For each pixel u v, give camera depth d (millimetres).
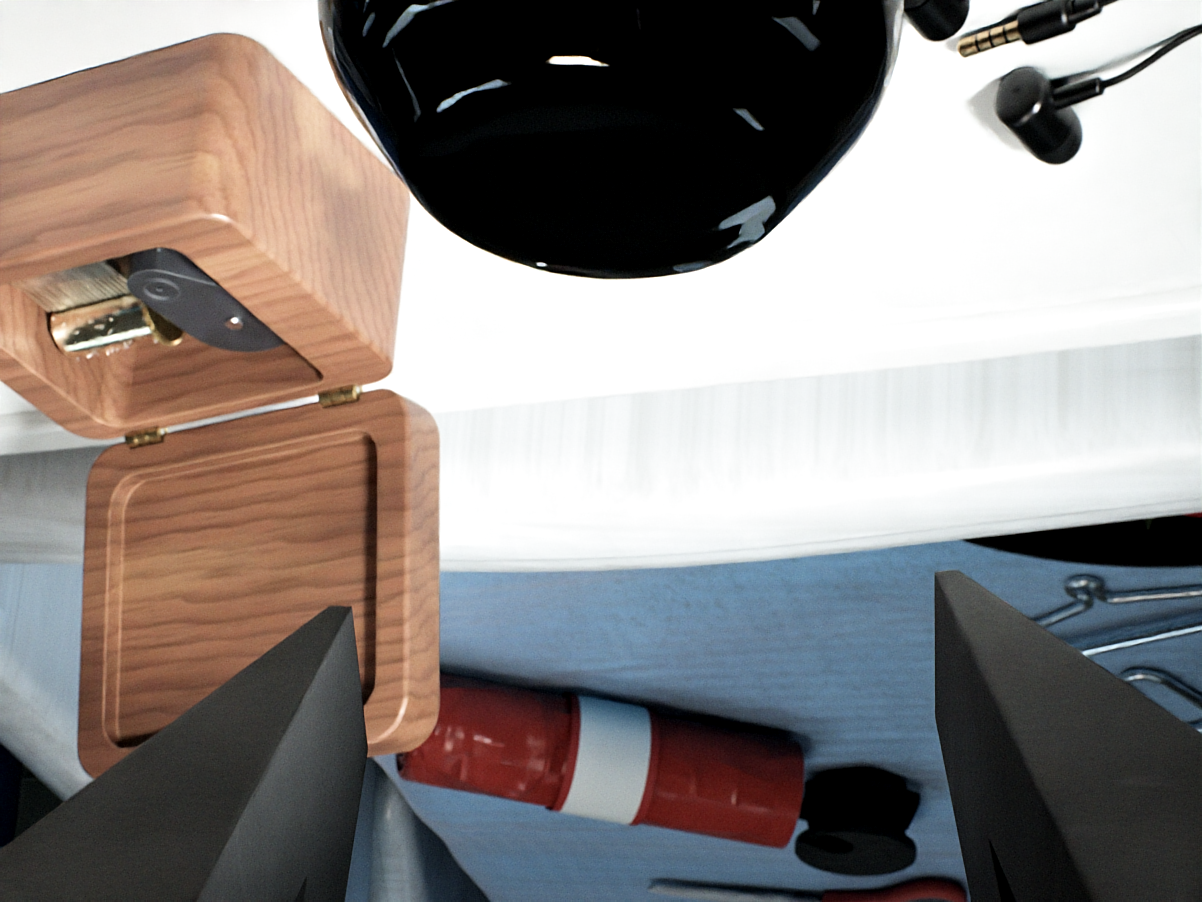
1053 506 778
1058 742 170
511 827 1874
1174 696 1625
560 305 725
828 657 1619
